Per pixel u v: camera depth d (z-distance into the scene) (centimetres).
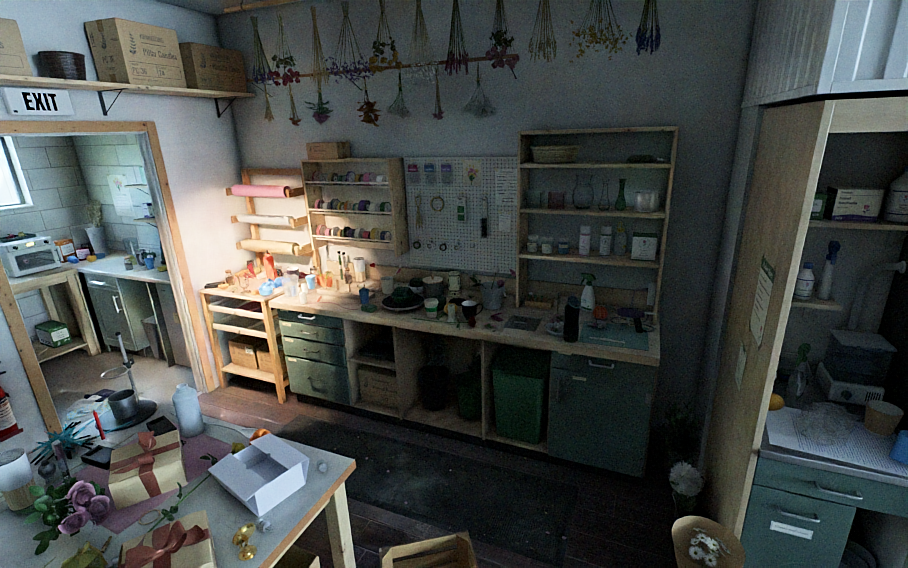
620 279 291.6
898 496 151.6
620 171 272.2
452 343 356.9
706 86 244.3
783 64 166.0
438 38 291.6
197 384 379.9
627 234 281.6
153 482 151.4
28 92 248.8
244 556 129.8
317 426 329.6
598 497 259.3
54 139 452.1
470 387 325.6
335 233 354.0
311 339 327.7
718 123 247.2
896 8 117.0
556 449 274.9
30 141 434.9
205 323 370.2
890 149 175.3
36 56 254.1
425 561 203.8
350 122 334.8
